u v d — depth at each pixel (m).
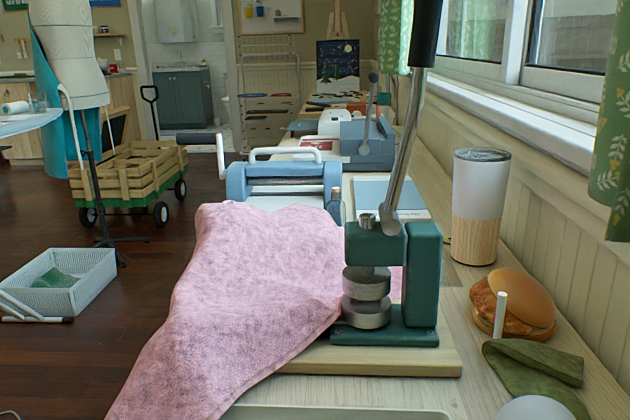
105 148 3.305
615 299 0.546
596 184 0.365
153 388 0.466
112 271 2.387
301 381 0.527
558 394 0.483
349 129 1.489
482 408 0.478
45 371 1.719
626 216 0.284
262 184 0.977
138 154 3.657
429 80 1.484
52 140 2.295
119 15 4.812
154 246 2.777
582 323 0.623
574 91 0.798
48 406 1.548
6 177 4.466
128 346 1.847
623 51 0.329
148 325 1.983
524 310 0.562
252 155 0.961
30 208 3.544
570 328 0.603
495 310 0.587
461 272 0.759
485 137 0.947
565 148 0.573
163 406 0.456
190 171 4.442
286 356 0.528
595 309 0.589
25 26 4.926
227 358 0.496
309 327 0.548
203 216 0.693
